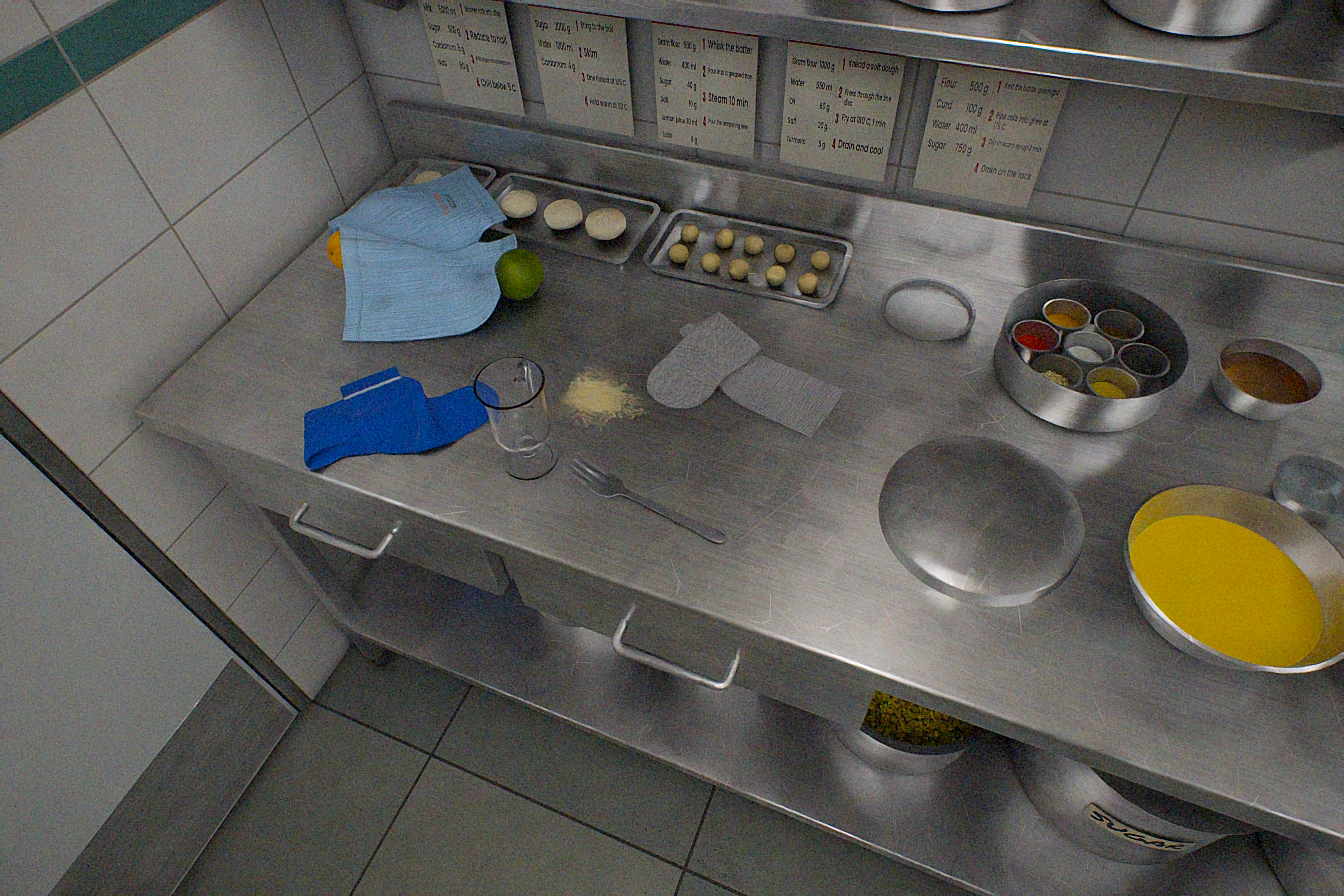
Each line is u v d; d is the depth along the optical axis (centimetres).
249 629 148.7
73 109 96.3
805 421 102.0
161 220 110.5
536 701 149.5
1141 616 83.8
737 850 150.3
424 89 135.3
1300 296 101.8
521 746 164.4
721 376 105.8
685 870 148.7
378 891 149.1
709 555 91.0
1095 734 76.6
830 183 117.3
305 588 160.3
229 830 157.1
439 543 102.7
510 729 166.7
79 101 96.6
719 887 146.7
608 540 92.9
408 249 123.6
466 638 158.2
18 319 97.0
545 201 134.7
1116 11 72.9
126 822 134.6
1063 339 105.6
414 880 149.9
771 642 85.5
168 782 140.9
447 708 170.2
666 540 92.5
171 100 107.2
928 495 91.7
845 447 99.6
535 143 131.7
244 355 115.5
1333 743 75.0
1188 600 79.9
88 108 97.8
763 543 91.6
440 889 148.8
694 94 114.7
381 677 175.3
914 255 119.3
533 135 130.6
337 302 121.8
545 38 117.4
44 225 96.8
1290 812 71.6
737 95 112.2
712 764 140.8
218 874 152.3
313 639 167.2
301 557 141.4
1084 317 105.9
